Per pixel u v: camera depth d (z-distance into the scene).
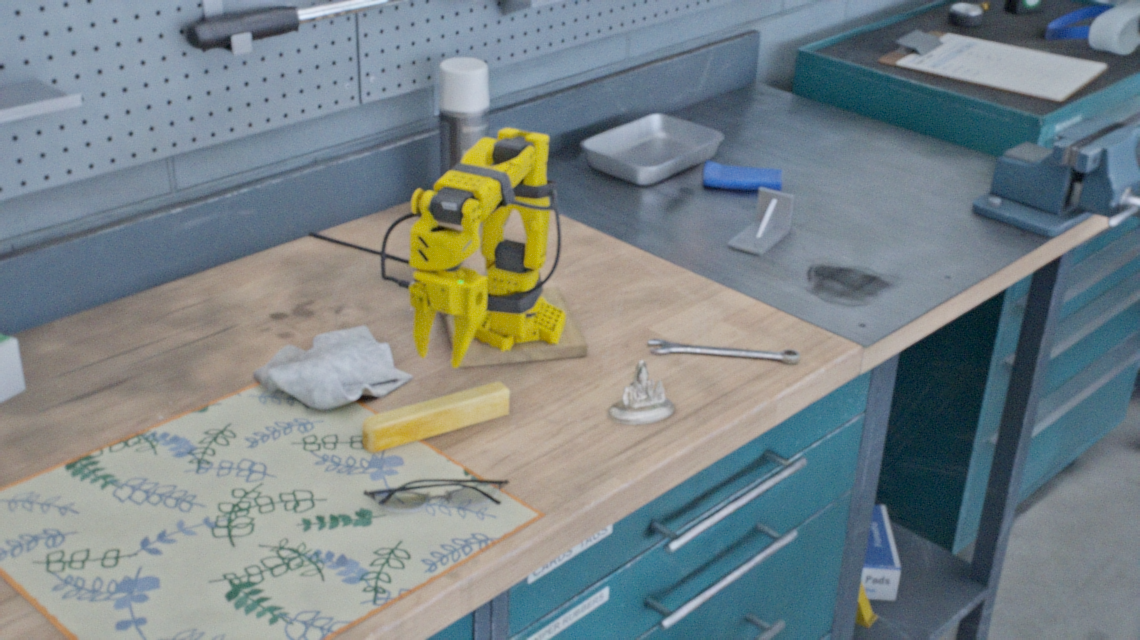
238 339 1.588
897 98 2.316
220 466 1.367
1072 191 1.937
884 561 2.317
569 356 1.577
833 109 2.337
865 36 2.530
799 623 1.878
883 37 2.528
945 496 2.519
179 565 1.235
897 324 1.682
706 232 1.892
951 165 2.136
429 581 1.228
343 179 1.838
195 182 1.699
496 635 1.369
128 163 1.594
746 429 1.501
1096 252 2.523
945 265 1.829
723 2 2.283
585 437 1.439
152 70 1.574
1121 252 2.532
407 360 1.561
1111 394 2.869
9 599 1.193
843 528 1.872
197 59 1.610
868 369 1.663
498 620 1.362
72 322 1.607
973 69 2.367
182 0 1.570
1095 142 1.883
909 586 2.375
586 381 1.537
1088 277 2.440
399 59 1.826
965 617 2.437
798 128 2.253
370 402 1.482
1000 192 1.992
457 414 1.432
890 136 2.236
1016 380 2.206
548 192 1.465
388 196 1.907
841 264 1.821
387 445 1.400
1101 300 2.607
